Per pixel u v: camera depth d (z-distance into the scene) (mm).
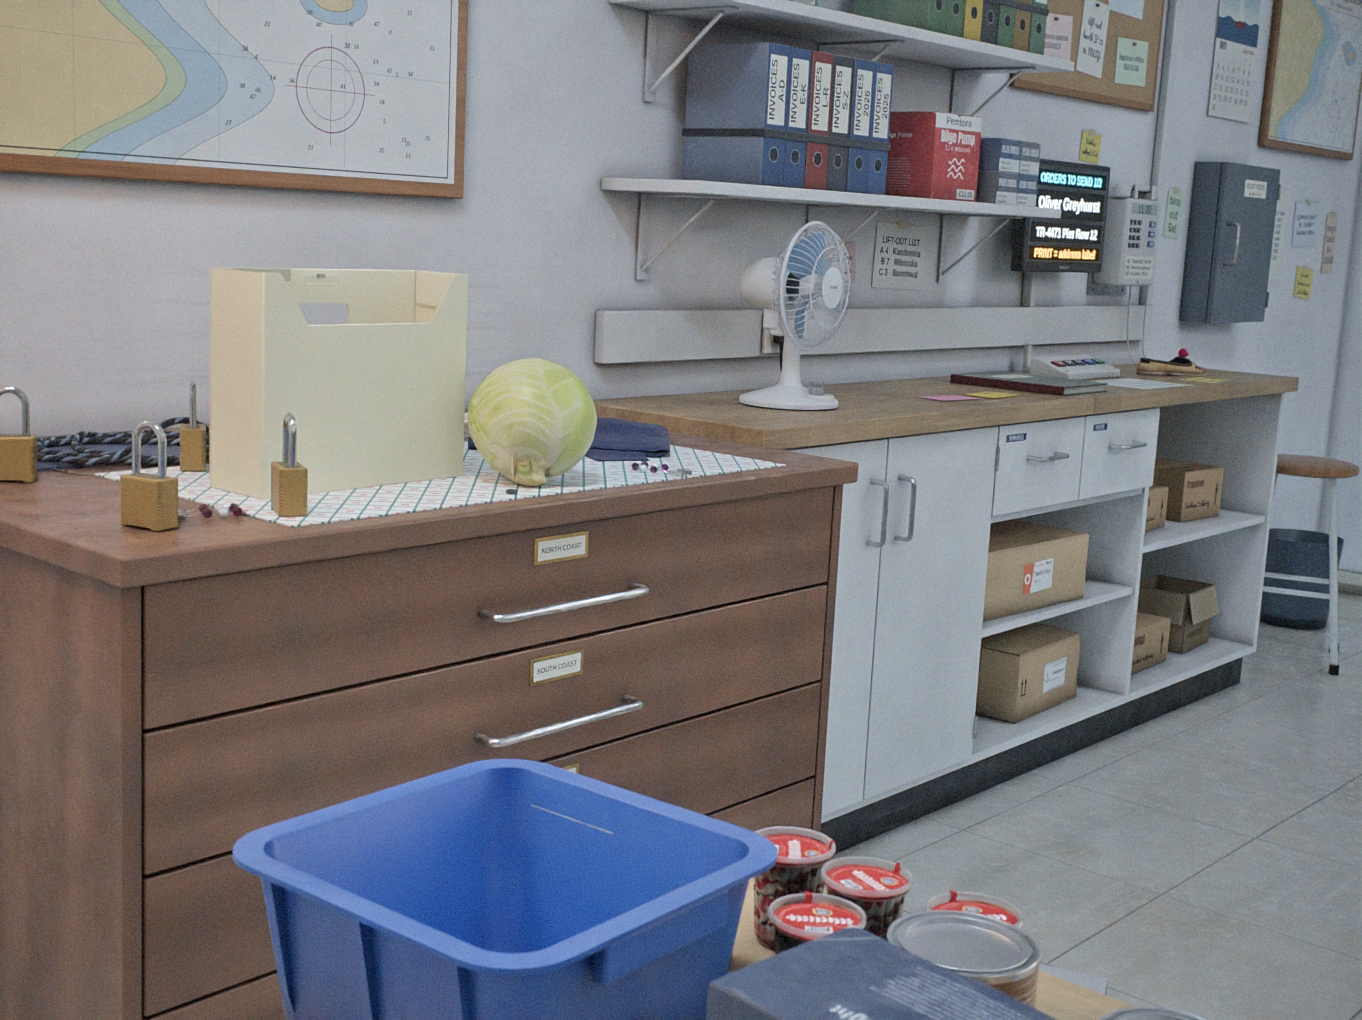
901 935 1104
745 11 3078
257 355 1890
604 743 2185
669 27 3192
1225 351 5357
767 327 3226
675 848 1160
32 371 2328
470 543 1945
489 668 1998
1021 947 1100
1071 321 4500
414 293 2176
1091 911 3111
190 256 2487
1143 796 3774
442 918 1210
